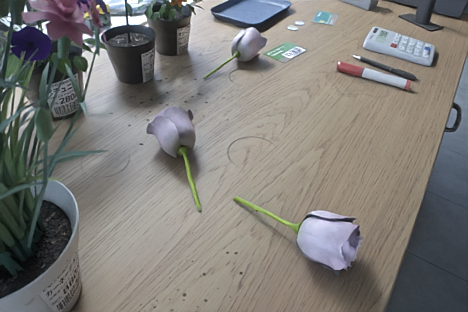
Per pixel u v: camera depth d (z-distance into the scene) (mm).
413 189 444
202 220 392
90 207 398
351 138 516
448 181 1673
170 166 453
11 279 245
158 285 333
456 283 1269
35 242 269
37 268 255
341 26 838
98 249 358
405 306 1196
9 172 253
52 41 470
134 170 445
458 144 1895
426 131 538
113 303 317
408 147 506
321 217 348
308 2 956
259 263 355
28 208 265
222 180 439
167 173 444
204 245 368
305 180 446
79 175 434
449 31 863
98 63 647
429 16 865
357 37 794
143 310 314
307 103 580
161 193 418
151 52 571
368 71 641
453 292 1242
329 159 479
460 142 1909
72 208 288
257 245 371
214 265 351
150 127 457
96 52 210
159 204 406
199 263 352
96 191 416
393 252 372
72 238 253
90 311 310
